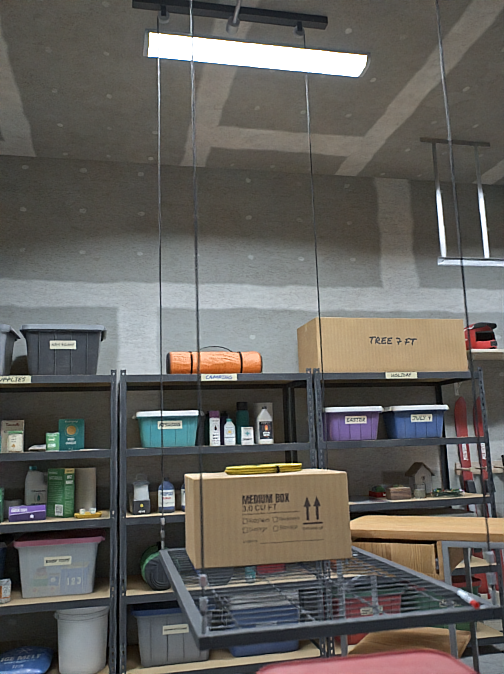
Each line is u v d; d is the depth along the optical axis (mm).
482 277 5109
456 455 4785
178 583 1910
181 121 4086
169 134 4250
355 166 4846
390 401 4749
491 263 4353
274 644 3797
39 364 3786
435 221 5108
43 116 3966
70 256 4430
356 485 4577
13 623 3948
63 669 3553
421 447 4736
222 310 4596
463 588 4067
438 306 4977
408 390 4796
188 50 3256
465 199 5205
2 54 3335
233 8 3021
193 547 2169
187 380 3838
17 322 4274
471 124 4257
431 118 4159
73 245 4448
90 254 4462
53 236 4429
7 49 3296
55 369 3804
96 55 3372
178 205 4666
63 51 3328
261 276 4706
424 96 3888
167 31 3191
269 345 4624
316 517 2227
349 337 4202
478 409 4871
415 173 5012
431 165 4876
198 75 3586
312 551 2204
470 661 3849
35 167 4489
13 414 4166
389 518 3021
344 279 4846
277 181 4872
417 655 1190
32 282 4343
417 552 2566
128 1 2973
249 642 1390
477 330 4670
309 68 3449
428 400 4816
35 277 4353
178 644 3674
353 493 4562
